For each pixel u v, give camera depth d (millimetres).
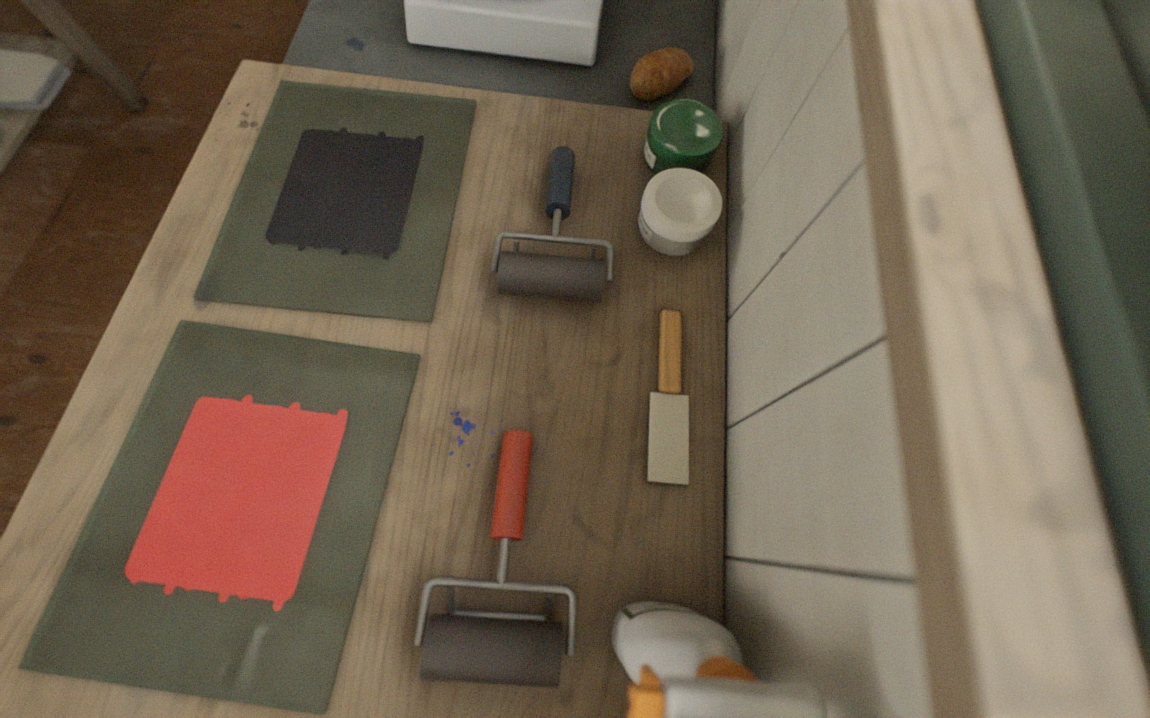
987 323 191
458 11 683
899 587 234
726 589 447
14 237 1525
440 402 496
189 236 550
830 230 344
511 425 491
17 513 442
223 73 1798
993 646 151
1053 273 200
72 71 1770
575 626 404
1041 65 220
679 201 535
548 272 497
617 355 522
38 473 455
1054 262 201
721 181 610
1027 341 189
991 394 181
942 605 163
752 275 487
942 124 228
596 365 517
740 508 440
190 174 579
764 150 500
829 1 394
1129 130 207
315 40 746
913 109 230
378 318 525
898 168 219
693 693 227
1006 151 224
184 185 574
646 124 638
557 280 497
